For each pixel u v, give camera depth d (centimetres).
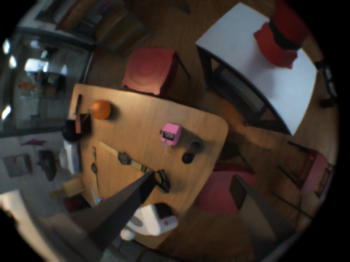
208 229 94.6
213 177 50.0
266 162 71.0
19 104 326.4
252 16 18.7
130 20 89.4
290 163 56.8
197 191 26.1
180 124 27.0
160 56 56.7
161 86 57.7
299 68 14.3
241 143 81.9
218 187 48.9
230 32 25.3
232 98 64.8
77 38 112.4
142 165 31.6
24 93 448.2
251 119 60.2
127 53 118.6
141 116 31.2
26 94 474.2
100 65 145.8
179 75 99.8
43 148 116.0
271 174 67.6
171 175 28.8
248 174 42.2
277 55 16.3
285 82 19.5
